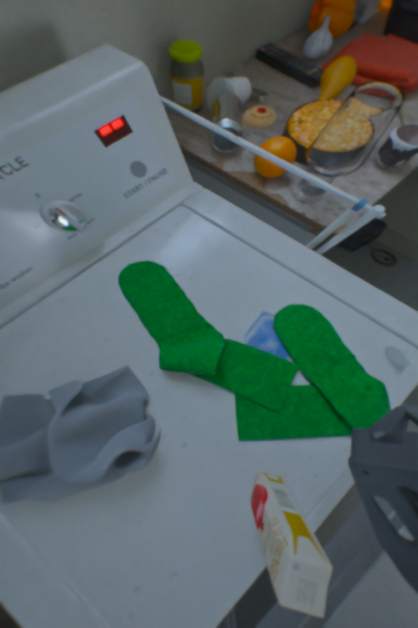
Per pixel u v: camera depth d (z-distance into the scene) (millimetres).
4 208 248
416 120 485
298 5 513
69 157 256
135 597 231
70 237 314
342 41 561
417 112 492
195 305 322
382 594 224
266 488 232
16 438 266
